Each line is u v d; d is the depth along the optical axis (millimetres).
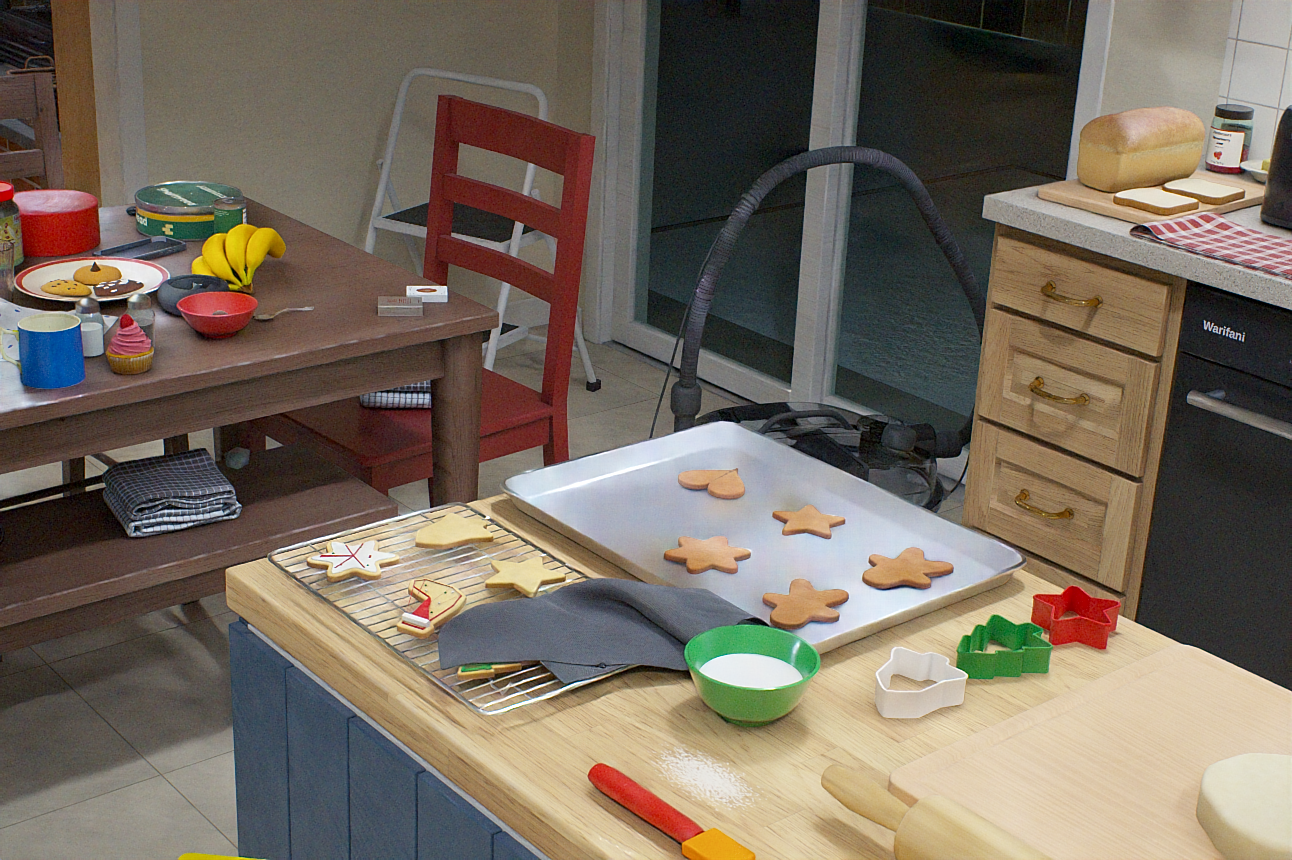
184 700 3300
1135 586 3134
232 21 4438
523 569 1699
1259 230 3033
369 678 1554
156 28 4323
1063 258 3086
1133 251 2956
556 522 1819
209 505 2896
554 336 3414
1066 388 3138
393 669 1566
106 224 3371
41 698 3286
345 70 4674
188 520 2884
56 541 2838
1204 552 2998
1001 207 3145
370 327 2900
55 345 2576
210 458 2986
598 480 1956
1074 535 3197
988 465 3307
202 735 3195
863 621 1630
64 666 3394
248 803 1766
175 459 2969
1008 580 1777
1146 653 1651
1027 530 3268
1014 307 3188
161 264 3160
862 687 1572
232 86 4491
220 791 3037
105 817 2955
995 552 1794
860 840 1361
